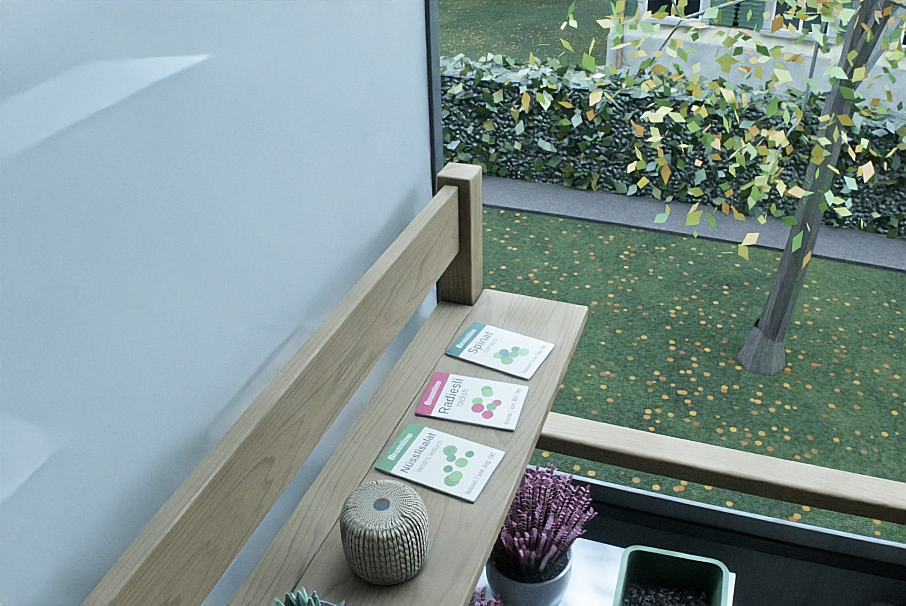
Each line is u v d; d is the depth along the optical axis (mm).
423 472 771
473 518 724
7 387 429
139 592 477
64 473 486
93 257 481
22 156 410
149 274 537
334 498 748
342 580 667
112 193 486
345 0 723
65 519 492
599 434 1220
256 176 643
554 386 884
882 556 1154
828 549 1185
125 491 549
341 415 894
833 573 1209
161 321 559
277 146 664
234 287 643
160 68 505
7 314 421
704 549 1278
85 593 520
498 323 990
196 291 593
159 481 587
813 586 1240
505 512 742
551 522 1027
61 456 481
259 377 707
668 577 1168
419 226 849
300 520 725
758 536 1220
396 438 818
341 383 721
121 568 471
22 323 433
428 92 963
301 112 690
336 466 785
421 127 964
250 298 669
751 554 1248
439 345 954
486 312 1012
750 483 1136
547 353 929
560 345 948
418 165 978
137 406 548
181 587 523
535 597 1092
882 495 1084
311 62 689
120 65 469
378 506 646
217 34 554
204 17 536
